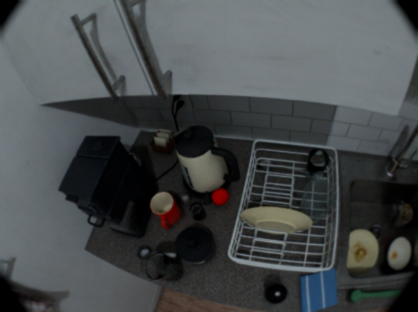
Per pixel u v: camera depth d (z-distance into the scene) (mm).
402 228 632
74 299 621
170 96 822
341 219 614
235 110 792
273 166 793
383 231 665
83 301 669
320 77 250
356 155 742
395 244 590
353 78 230
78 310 626
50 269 540
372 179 661
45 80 406
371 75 213
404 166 585
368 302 406
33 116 495
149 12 238
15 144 440
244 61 270
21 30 277
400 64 176
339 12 169
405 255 530
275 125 793
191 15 232
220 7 215
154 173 889
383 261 587
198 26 244
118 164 589
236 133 892
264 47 244
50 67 364
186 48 276
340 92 255
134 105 920
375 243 636
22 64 371
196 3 217
